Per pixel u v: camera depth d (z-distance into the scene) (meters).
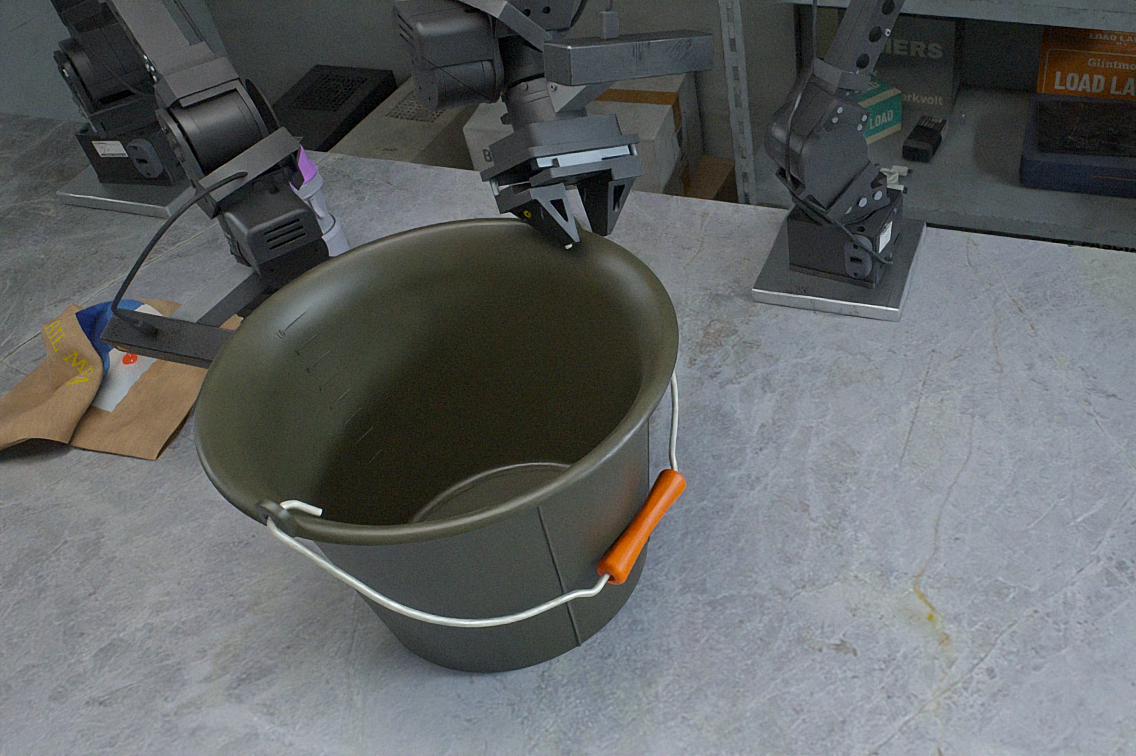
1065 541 0.929
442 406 0.946
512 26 0.779
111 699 0.846
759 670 0.848
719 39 2.307
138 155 1.287
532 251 0.880
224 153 0.898
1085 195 1.910
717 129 2.460
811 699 0.829
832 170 1.056
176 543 0.954
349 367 0.871
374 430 0.906
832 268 1.155
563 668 0.854
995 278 1.185
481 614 0.776
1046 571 0.908
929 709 0.821
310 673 0.857
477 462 0.991
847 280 1.155
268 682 0.853
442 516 0.960
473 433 0.974
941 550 0.926
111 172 1.325
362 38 2.529
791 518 0.955
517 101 0.830
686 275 1.204
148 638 0.885
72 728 0.829
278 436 0.797
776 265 1.183
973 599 0.890
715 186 2.348
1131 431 1.018
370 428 0.902
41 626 0.896
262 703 0.840
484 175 0.836
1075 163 1.872
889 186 1.929
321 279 0.842
